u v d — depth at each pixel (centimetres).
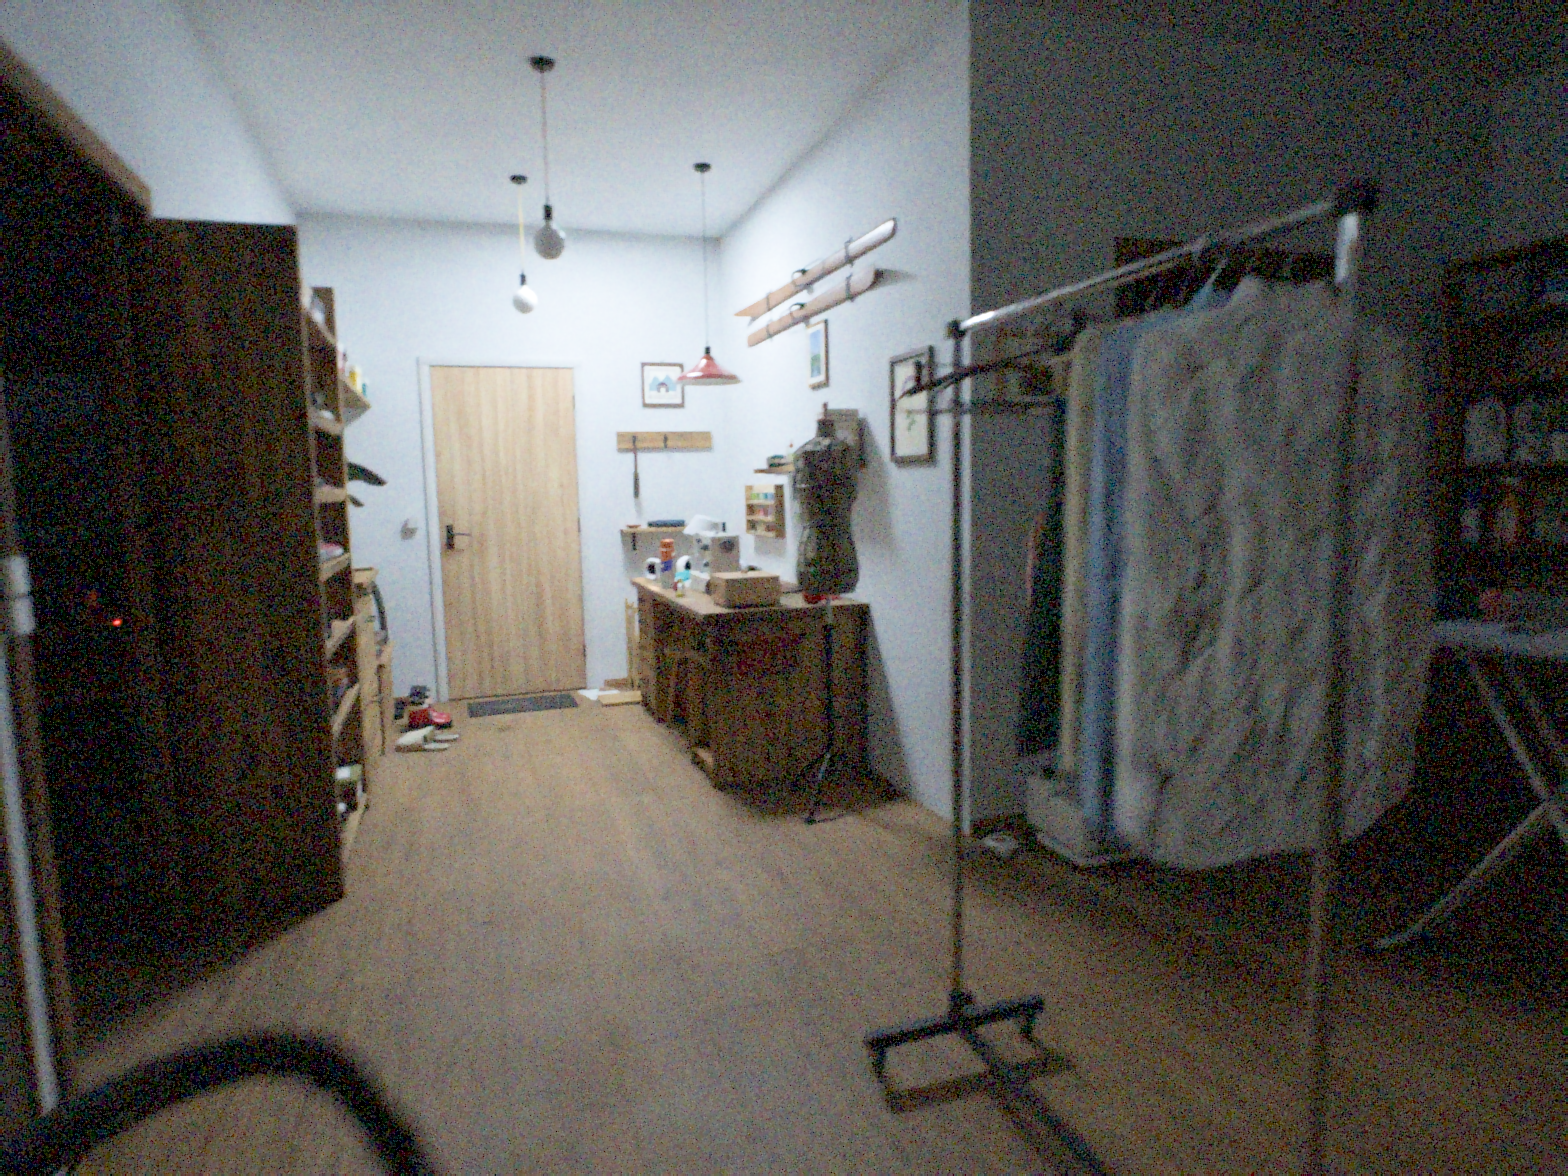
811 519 354.2
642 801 381.4
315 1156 178.5
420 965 251.4
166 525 259.1
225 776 280.7
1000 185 317.1
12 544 165.7
